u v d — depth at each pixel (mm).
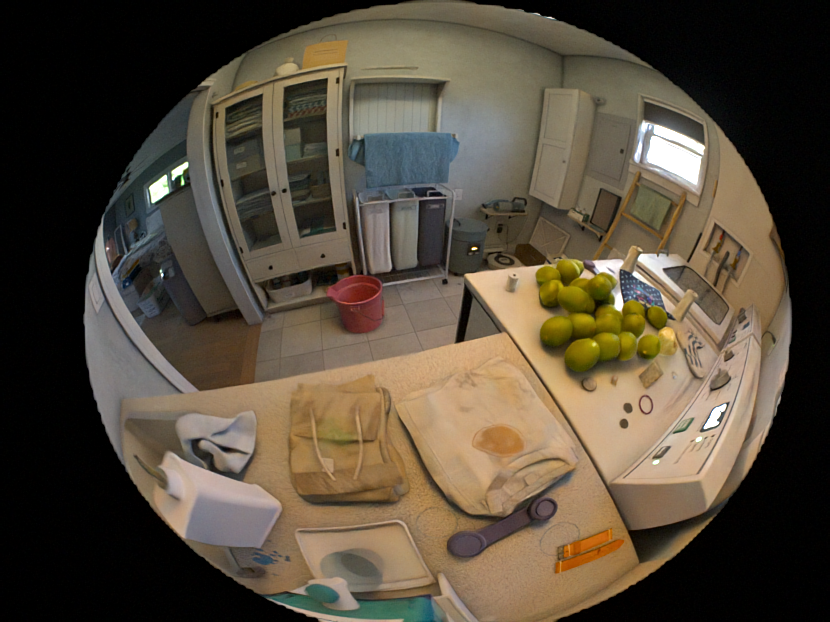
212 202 905
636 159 1057
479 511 230
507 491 248
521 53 858
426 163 1255
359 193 1561
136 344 348
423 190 1713
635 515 178
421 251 1817
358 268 2143
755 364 202
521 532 213
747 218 373
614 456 286
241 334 1562
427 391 363
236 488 160
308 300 1758
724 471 83
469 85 1144
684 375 396
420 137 1112
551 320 441
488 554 190
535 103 1330
